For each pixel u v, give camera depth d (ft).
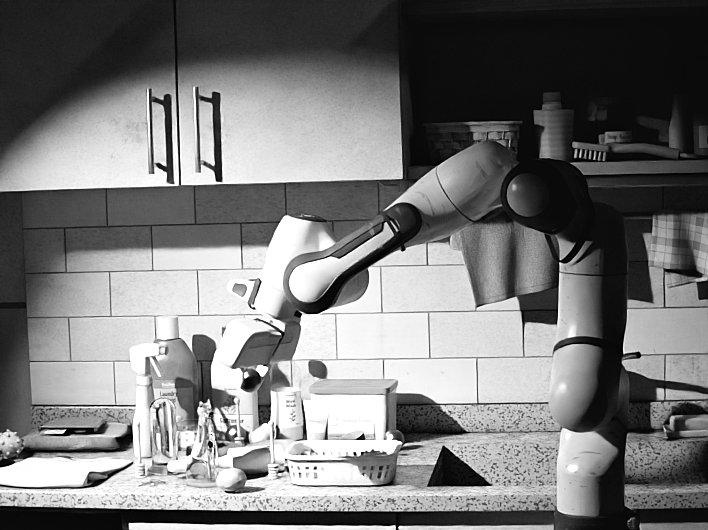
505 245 10.236
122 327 10.955
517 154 10.515
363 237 8.012
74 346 11.016
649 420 10.468
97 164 9.891
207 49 9.730
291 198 10.710
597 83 10.400
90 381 11.022
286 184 10.707
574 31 10.390
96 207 10.905
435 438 10.479
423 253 10.620
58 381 11.056
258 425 10.615
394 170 9.637
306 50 9.646
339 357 10.761
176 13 9.738
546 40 10.421
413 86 10.395
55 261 10.981
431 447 10.173
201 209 10.803
